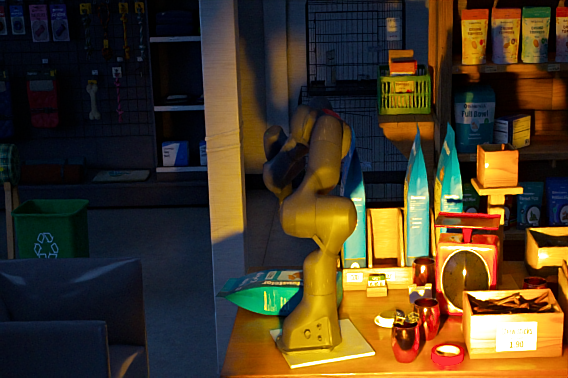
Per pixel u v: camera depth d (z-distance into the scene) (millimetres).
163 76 8130
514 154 3604
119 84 7932
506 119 5375
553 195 5463
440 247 3506
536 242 3989
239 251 4847
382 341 3384
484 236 3543
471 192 5462
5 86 7935
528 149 5410
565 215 5466
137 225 7569
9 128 8041
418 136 3766
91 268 4137
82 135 8267
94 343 3566
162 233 7377
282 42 8030
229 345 3384
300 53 8102
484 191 3609
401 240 3842
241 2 7995
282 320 3570
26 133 8265
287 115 8191
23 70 8123
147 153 8305
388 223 3982
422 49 8087
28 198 7938
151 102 8188
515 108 5665
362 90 7650
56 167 7900
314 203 3207
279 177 3729
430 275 3714
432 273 3717
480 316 3201
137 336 4233
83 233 5920
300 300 3564
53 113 8009
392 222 3981
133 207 8004
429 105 5815
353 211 3206
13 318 4092
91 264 4148
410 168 3765
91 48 7933
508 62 5246
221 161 4726
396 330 3190
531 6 5272
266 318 3590
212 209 4790
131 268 4157
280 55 8058
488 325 3210
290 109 8227
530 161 5749
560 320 3208
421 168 3737
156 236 7316
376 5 7995
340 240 3226
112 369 3935
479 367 3185
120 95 8174
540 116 5678
